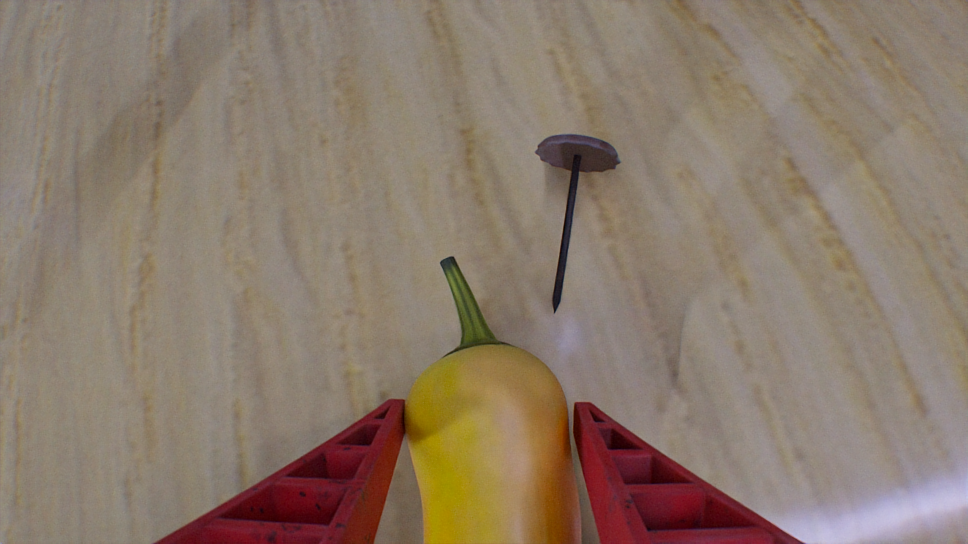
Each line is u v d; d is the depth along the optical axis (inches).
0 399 7.16
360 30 8.78
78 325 7.44
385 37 8.66
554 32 8.32
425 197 7.52
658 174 7.26
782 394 6.10
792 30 7.90
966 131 7.00
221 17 9.33
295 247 7.47
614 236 7.02
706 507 3.76
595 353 6.52
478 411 4.86
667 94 7.70
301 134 8.15
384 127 8.02
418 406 5.27
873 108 7.28
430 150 7.78
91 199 8.22
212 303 7.31
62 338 7.39
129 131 8.63
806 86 7.52
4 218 8.34
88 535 6.35
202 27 9.30
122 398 6.96
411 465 6.29
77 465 6.69
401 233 7.36
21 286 7.81
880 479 5.63
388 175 7.71
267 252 7.49
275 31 9.02
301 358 6.89
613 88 7.83
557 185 7.36
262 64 8.77
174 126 8.53
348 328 6.97
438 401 5.08
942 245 6.47
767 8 8.09
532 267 6.99
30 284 7.80
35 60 9.69
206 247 7.64
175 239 7.75
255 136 8.24
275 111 8.37
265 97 8.50
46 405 7.05
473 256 7.13
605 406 6.29
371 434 5.03
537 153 7.00
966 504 5.39
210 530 3.20
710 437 6.03
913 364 6.02
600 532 4.15
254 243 7.57
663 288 6.71
